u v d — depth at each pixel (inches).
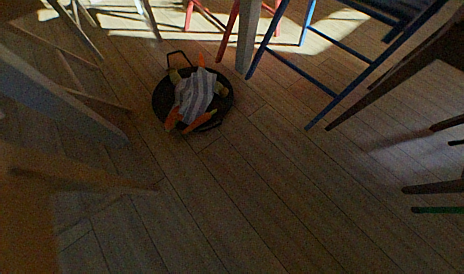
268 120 26.26
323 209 20.01
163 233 18.52
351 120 26.54
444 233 18.69
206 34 37.39
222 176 21.82
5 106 26.75
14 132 24.39
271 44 35.99
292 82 30.45
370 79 31.31
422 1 10.62
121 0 44.95
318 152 23.71
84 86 29.16
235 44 35.74
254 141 24.41
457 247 17.96
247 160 22.96
